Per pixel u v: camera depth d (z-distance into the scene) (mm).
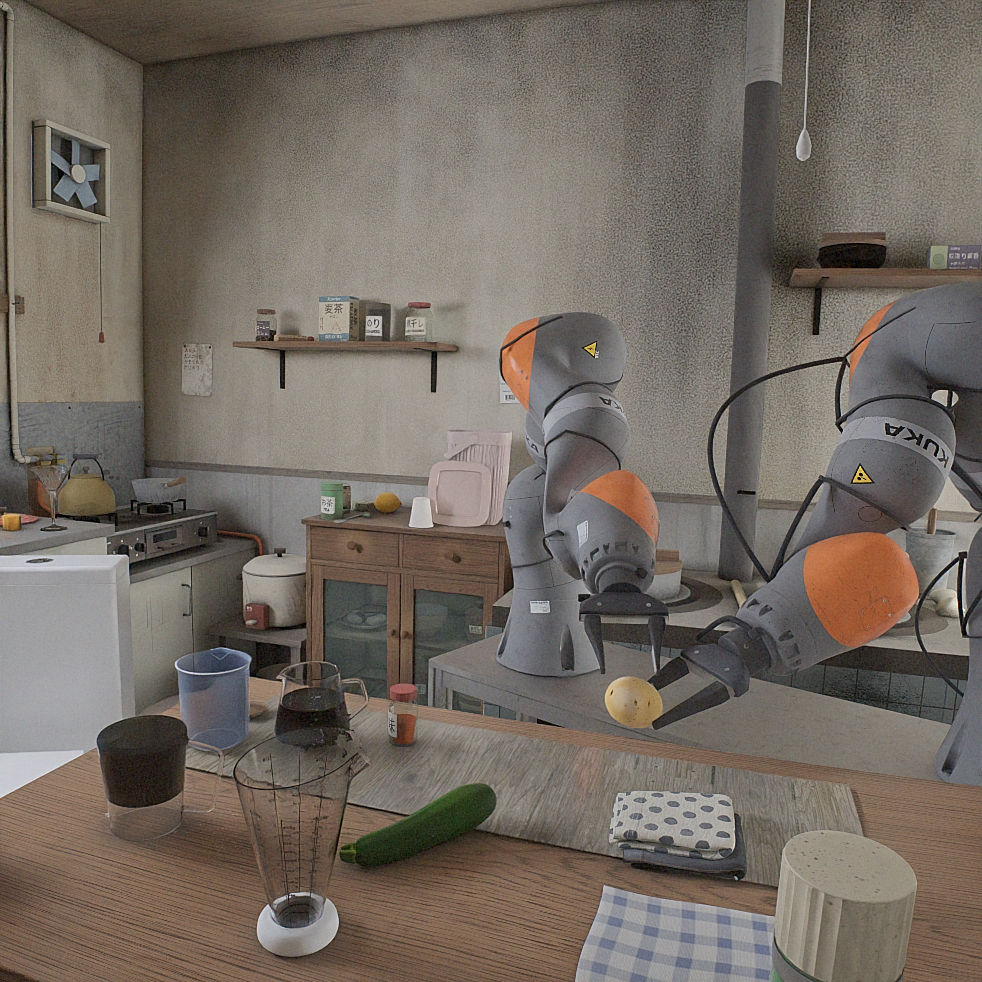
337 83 2832
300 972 684
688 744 1341
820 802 1006
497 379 2767
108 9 2600
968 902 797
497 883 828
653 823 900
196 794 988
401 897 798
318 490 3037
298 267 2961
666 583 2204
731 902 801
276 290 3001
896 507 923
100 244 2897
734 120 2434
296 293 2975
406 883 822
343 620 2590
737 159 2444
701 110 2460
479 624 2441
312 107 2873
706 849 866
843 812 980
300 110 2889
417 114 2752
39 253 2696
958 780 1163
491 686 1615
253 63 2929
